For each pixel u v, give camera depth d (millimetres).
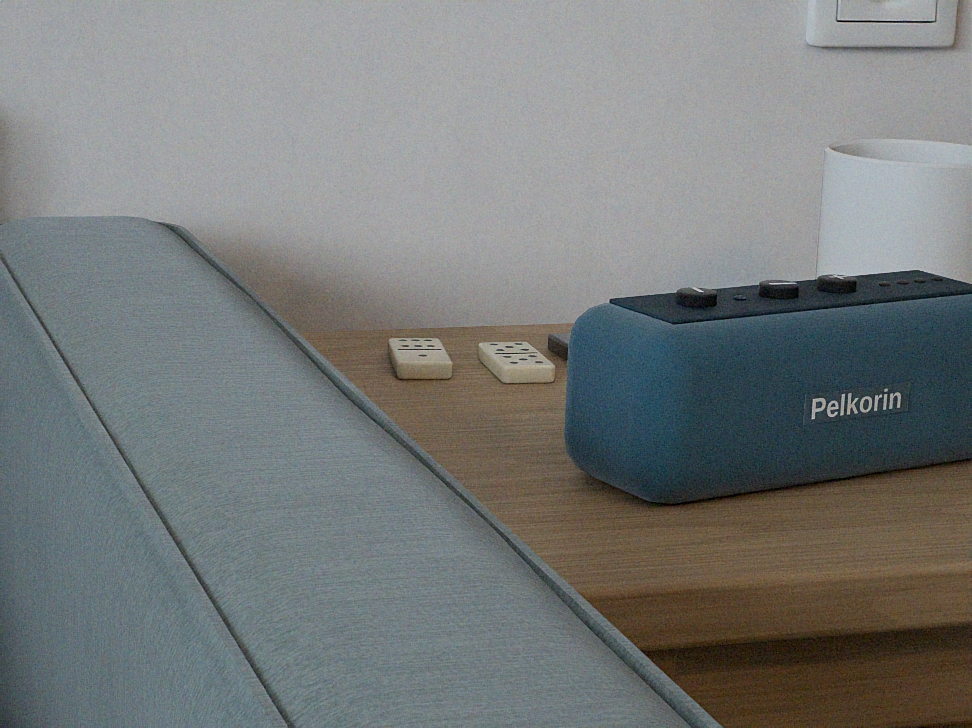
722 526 809
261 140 1102
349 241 1127
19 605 845
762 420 830
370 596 545
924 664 810
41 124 1068
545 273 1162
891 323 858
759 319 834
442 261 1144
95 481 687
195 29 1080
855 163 1028
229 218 1106
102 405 733
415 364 999
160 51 1078
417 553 576
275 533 588
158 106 1083
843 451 854
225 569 573
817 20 1168
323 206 1119
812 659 795
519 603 547
